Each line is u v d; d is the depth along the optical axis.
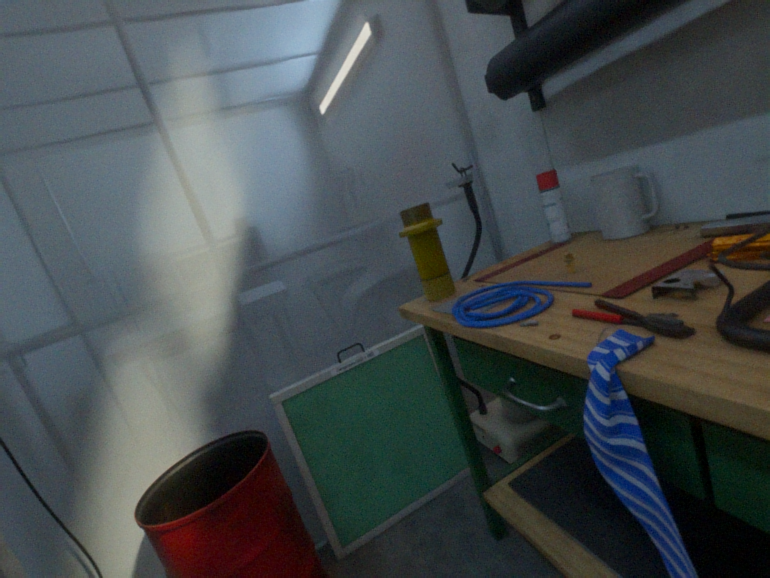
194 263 1.254
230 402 1.322
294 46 1.329
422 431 1.513
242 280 1.315
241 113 1.274
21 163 1.074
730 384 0.395
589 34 0.854
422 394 1.519
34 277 1.099
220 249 1.284
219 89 1.246
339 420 1.402
